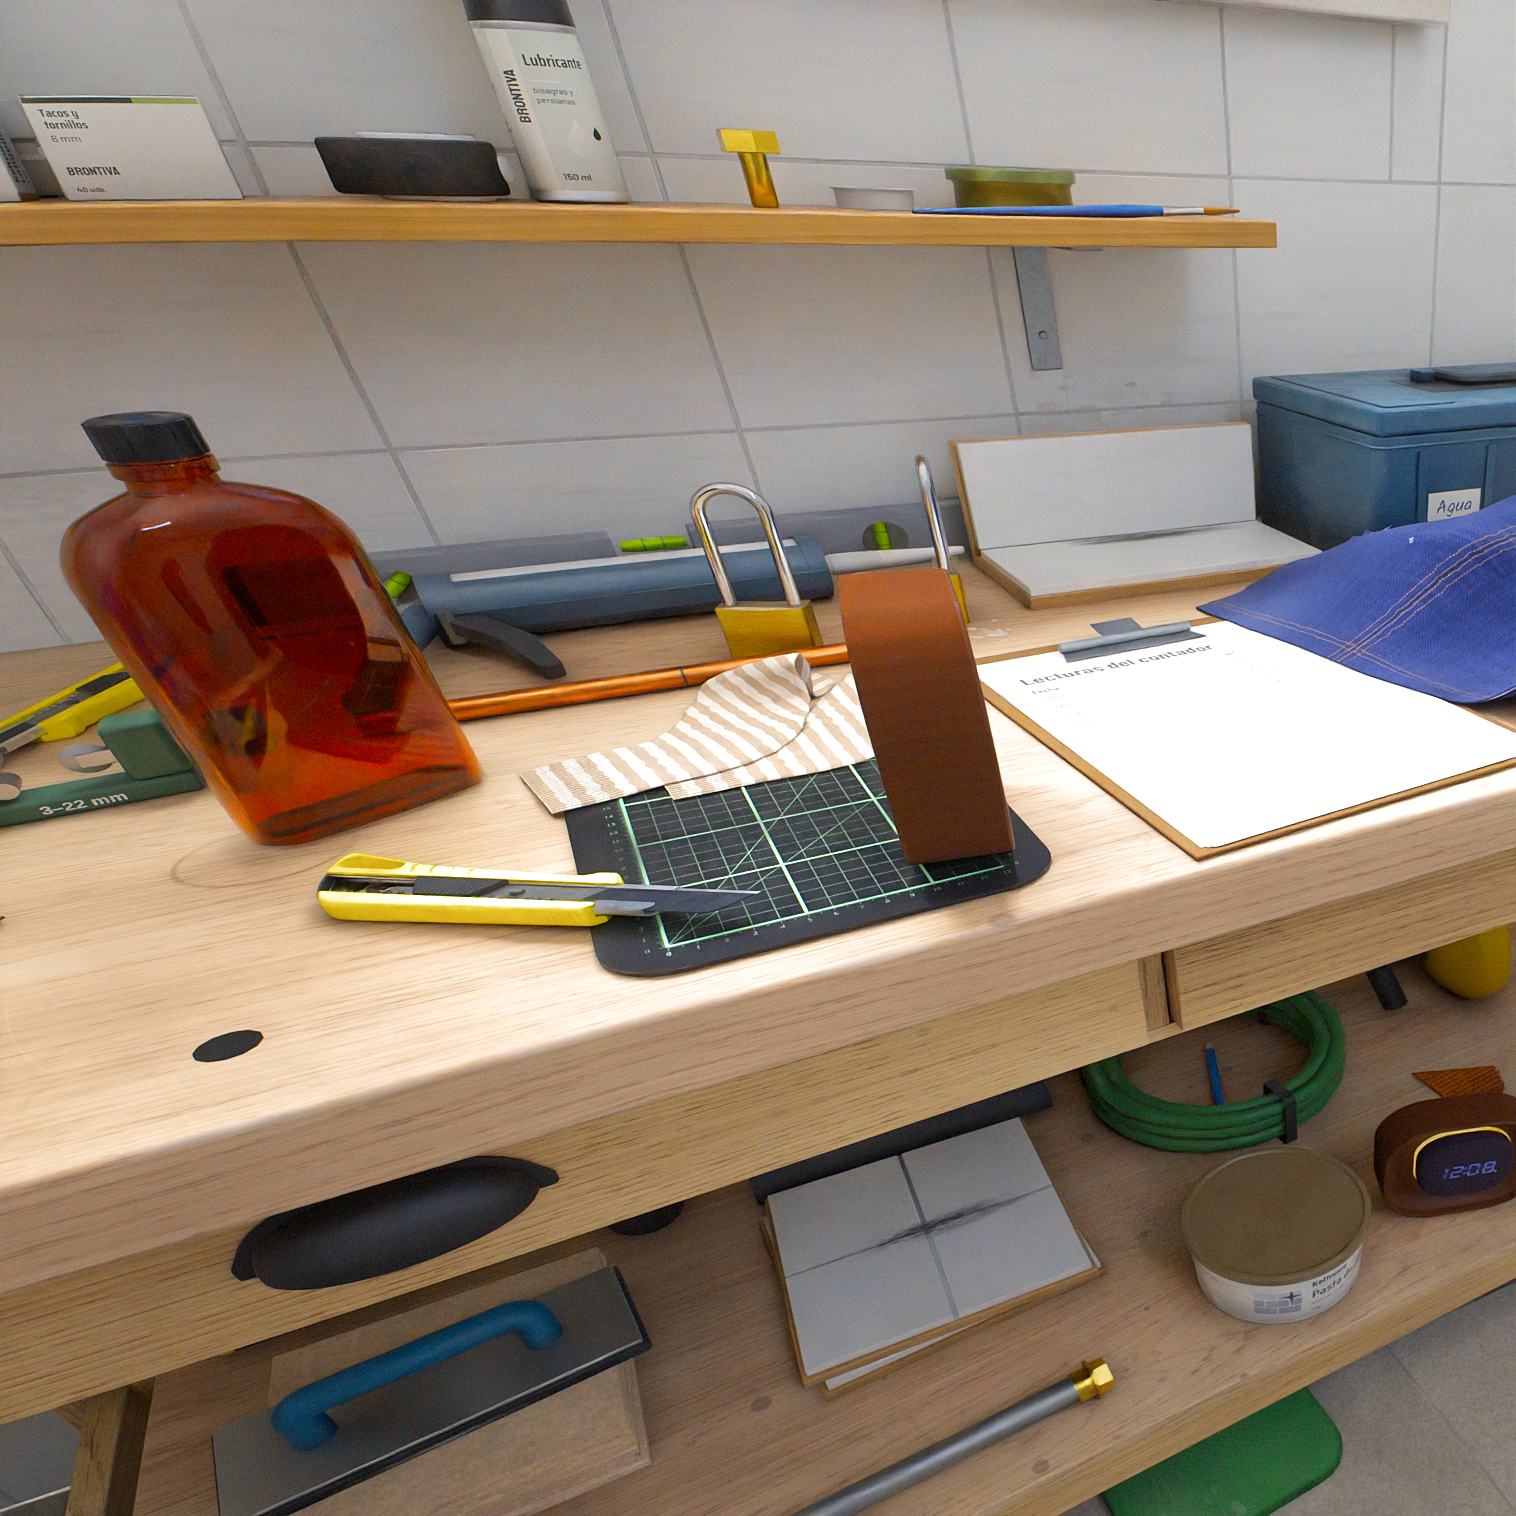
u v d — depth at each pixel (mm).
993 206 818
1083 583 883
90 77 640
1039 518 957
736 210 711
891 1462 879
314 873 529
